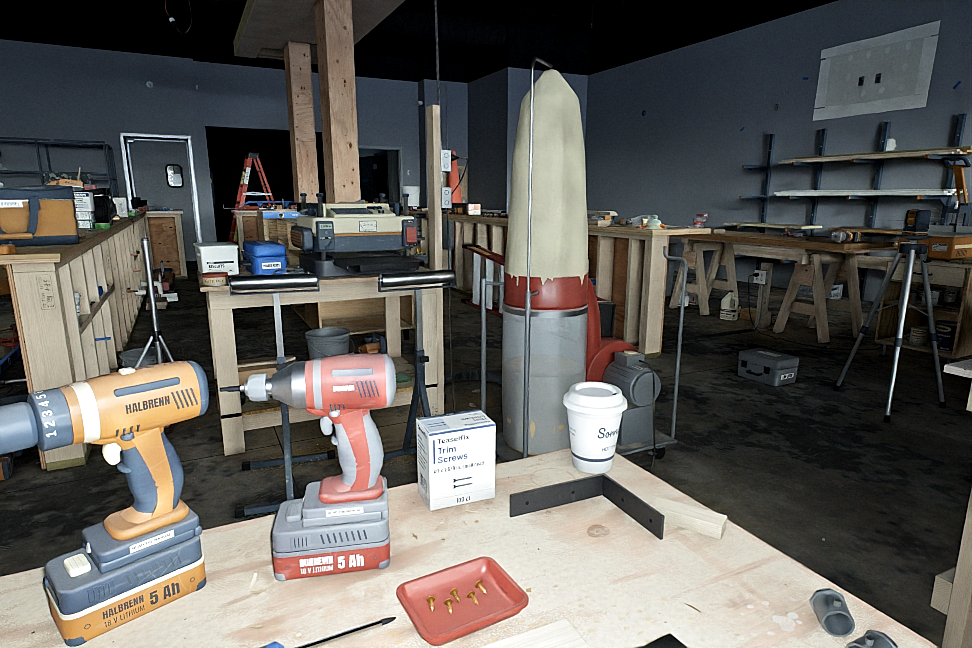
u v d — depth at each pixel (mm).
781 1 7426
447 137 11751
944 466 2684
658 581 655
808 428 3105
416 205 9615
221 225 12191
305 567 654
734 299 6172
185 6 7889
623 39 10028
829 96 6993
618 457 962
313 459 2707
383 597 628
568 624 564
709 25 8427
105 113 9383
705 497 2394
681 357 4446
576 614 604
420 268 3230
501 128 10660
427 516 785
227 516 2250
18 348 4471
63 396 543
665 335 5139
